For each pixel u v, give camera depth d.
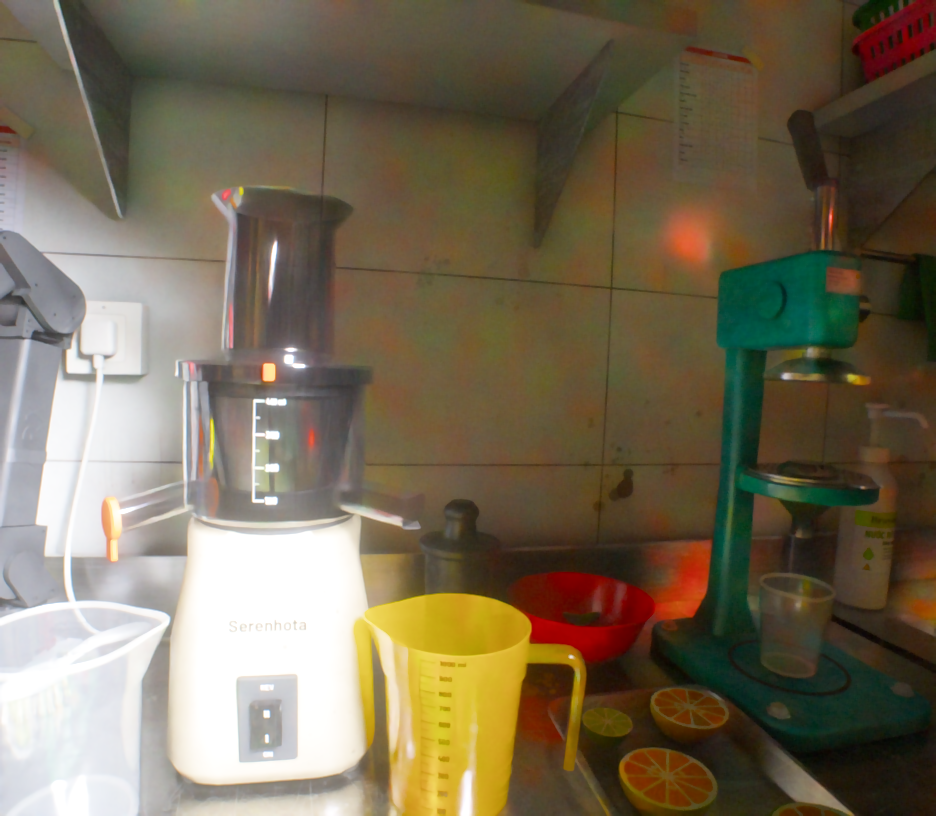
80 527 0.696
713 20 0.830
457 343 0.781
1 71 0.640
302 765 0.429
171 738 0.428
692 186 0.840
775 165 0.868
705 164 0.841
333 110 0.726
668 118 0.824
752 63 0.847
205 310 0.711
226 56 0.630
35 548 0.562
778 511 0.912
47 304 0.552
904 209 0.929
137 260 0.689
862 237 0.878
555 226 0.798
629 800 0.406
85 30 0.535
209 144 0.697
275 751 0.422
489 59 0.626
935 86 0.716
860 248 0.842
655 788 0.400
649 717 0.540
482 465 0.800
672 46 0.578
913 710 0.519
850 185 0.899
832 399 0.921
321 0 0.526
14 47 0.641
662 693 0.532
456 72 0.658
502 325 0.792
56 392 0.680
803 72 0.869
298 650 0.428
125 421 0.699
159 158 0.686
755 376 0.677
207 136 0.696
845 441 0.932
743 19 0.840
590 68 0.619
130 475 0.704
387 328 0.760
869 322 0.927
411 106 0.746
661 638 0.683
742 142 0.852
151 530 0.714
